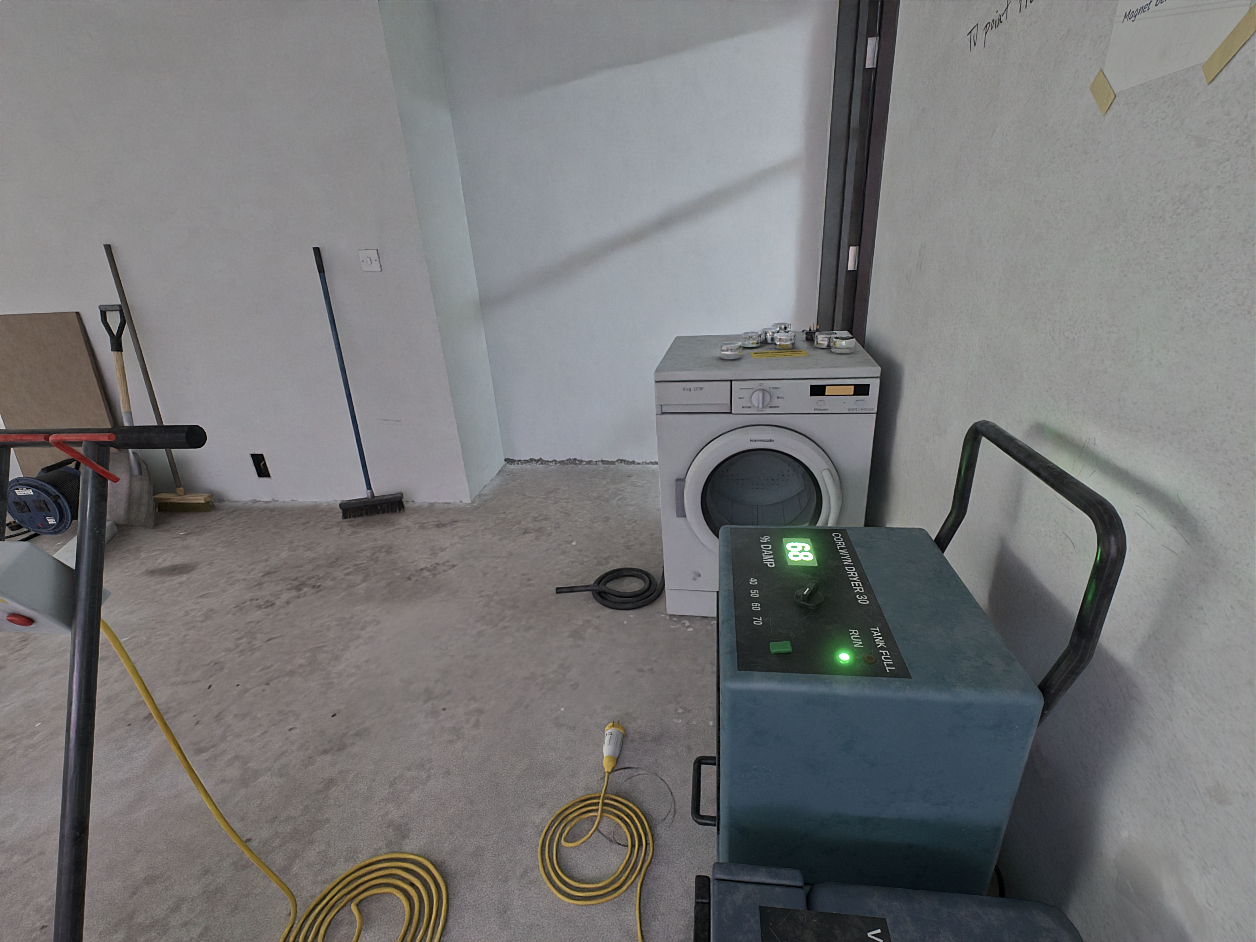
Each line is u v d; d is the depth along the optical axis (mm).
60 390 2775
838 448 1548
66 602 780
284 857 1202
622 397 3026
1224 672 540
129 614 2063
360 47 2095
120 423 2879
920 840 724
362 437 2743
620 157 2579
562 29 2414
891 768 682
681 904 1080
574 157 2601
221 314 2578
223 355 2659
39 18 2186
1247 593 517
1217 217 548
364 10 2048
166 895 1142
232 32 2126
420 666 1730
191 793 1357
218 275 2507
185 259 2496
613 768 1354
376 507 2712
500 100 2546
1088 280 737
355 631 1905
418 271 2395
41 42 2219
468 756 1416
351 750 1451
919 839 724
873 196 2401
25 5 2174
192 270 2513
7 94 2311
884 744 669
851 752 680
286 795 1340
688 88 2443
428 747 1448
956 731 648
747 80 2407
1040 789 845
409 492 2834
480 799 1305
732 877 631
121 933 1081
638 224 2680
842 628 738
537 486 2959
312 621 1969
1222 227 543
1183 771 587
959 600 781
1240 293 524
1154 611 626
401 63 2186
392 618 1962
